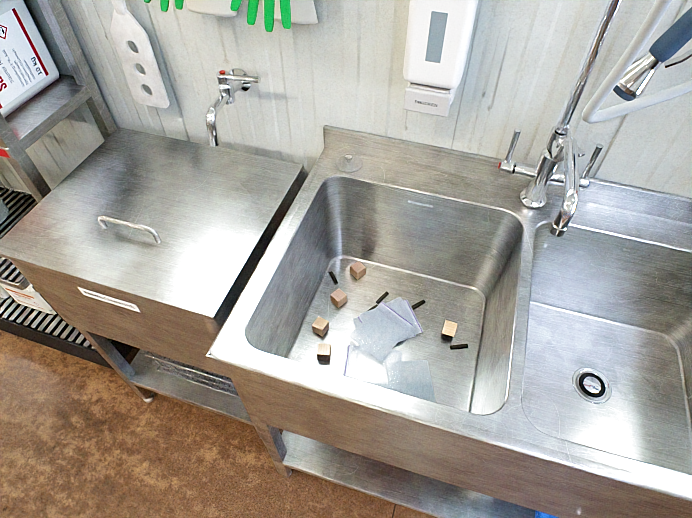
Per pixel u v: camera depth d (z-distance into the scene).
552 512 0.865
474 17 0.779
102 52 1.135
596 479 0.665
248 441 1.548
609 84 0.536
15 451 1.512
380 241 1.191
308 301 1.150
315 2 0.880
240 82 1.054
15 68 1.061
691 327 1.052
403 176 1.065
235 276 0.908
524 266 0.895
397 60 0.922
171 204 1.039
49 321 1.615
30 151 1.568
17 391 1.649
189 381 1.474
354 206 1.128
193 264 0.927
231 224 0.999
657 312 1.074
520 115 0.928
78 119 1.363
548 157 0.903
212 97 1.140
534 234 0.953
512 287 0.911
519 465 0.729
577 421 0.980
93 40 1.114
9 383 1.669
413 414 0.705
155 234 0.944
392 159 1.095
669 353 1.085
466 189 1.038
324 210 1.114
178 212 1.023
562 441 0.679
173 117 1.234
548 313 1.158
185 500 1.427
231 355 0.768
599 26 0.714
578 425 0.975
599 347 1.096
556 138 0.868
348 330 1.124
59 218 1.009
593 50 0.739
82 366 1.718
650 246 0.947
